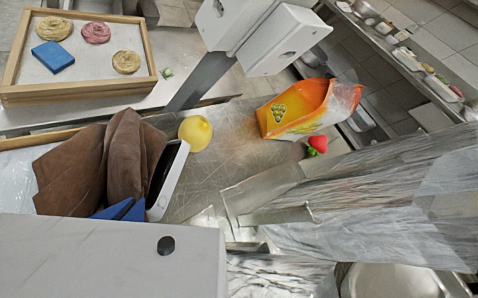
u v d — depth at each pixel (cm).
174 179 26.5
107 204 24.6
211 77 40.3
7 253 6.3
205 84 42.2
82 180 22.5
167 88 72.8
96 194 22.0
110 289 5.1
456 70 158.4
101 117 57.7
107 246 6.5
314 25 22.8
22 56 52.6
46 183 22.8
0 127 45.6
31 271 5.6
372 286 33.8
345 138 193.4
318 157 47.9
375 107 199.6
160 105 67.0
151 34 88.3
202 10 31.1
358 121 181.6
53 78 52.3
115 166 19.3
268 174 39.1
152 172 27.2
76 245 6.5
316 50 209.2
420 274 39.2
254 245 21.6
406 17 184.3
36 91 46.7
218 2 29.0
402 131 182.4
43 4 144.2
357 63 214.4
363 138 167.2
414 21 179.8
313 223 21.9
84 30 62.9
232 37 28.1
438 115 122.7
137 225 7.4
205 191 32.5
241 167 38.0
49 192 21.8
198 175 33.7
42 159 23.5
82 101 57.1
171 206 29.2
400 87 185.1
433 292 37.9
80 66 57.8
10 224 7.7
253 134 44.5
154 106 65.8
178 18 206.4
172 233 6.9
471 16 153.8
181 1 232.2
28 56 53.3
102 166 23.8
